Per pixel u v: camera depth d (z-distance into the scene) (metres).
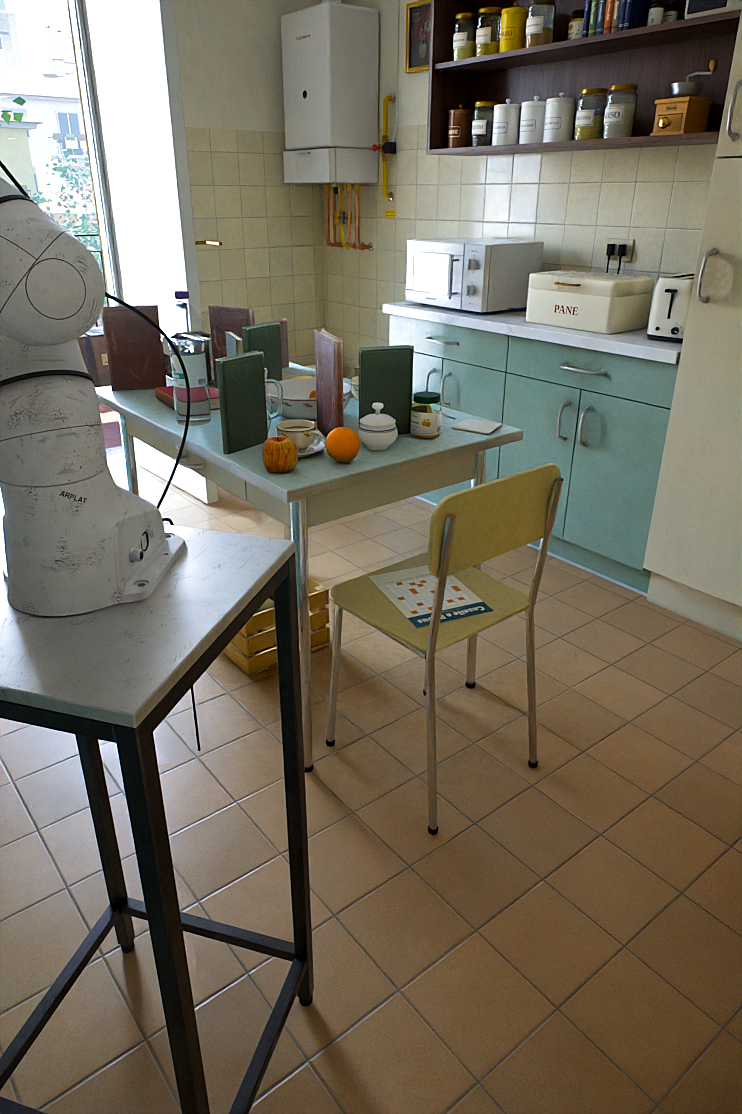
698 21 2.214
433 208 3.555
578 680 2.255
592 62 2.727
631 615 2.603
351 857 1.653
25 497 0.761
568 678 2.264
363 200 3.922
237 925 1.499
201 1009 1.345
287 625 1.008
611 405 2.556
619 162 2.777
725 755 1.954
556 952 1.446
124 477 3.869
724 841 1.694
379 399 1.796
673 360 2.302
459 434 1.847
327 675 2.278
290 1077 1.241
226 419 1.672
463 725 2.064
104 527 0.798
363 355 1.742
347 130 3.589
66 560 0.789
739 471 2.237
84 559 0.796
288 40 3.597
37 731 2.040
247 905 1.541
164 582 0.872
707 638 2.468
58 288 0.628
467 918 1.514
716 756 1.950
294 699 1.058
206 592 0.850
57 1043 1.291
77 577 0.798
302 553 1.650
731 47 2.361
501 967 1.418
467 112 3.047
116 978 1.398
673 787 1.848
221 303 4.024
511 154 3.136
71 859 1.648
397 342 3.328
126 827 1.731
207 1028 1.314
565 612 2.621
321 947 1.456
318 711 2.119
